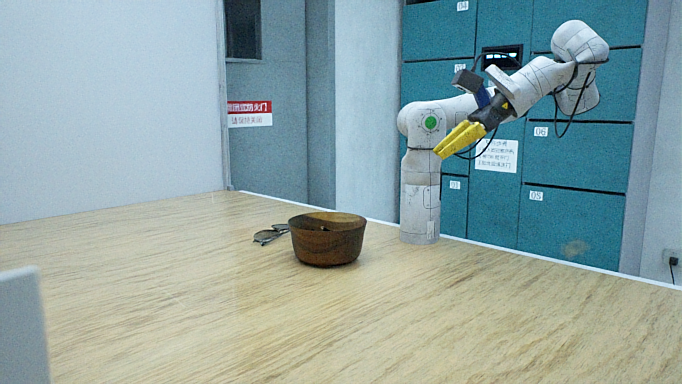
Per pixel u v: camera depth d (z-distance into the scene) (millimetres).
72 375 611
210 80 1741
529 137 2345
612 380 595
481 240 2604
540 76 923
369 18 2608
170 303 822
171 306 810
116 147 1534
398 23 2796
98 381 597
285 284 903
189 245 1144
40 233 1253
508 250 1107
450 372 613
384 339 696
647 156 2304
